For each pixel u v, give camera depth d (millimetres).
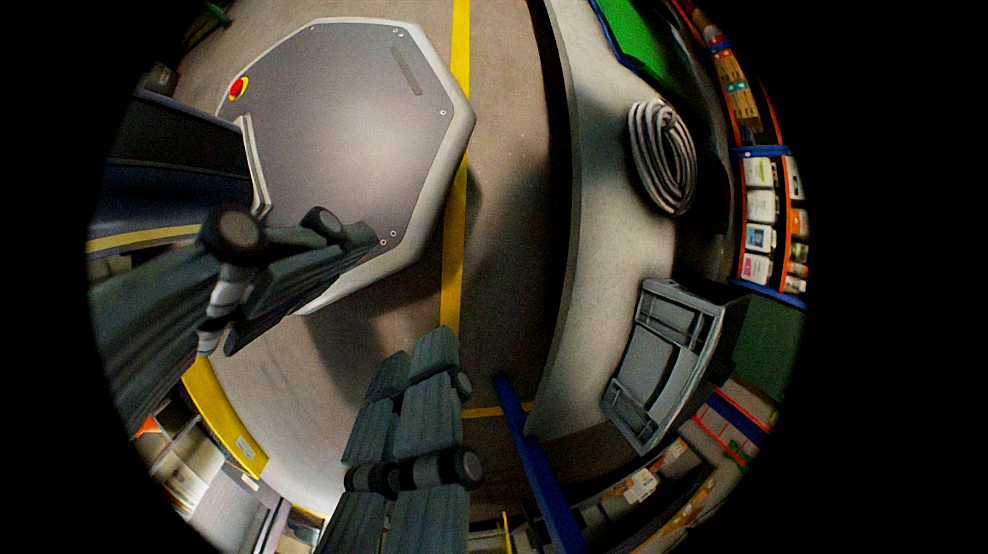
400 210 233
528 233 512
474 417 634
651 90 211
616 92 216
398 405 73
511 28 371
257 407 587
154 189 52
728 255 650
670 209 221
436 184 232
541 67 411
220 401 517
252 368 543
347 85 191
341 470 699
